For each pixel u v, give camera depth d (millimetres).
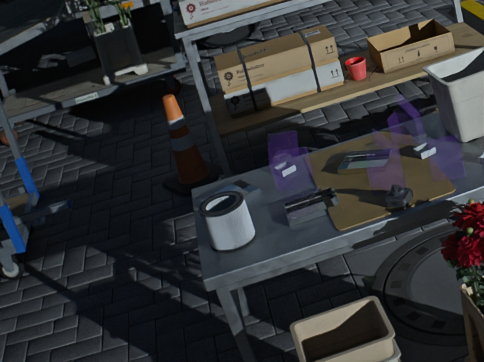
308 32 4260
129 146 4520
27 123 5248
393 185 2318
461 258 2037
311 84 4127
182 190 3817
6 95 5224
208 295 2983
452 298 2715
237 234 2254
